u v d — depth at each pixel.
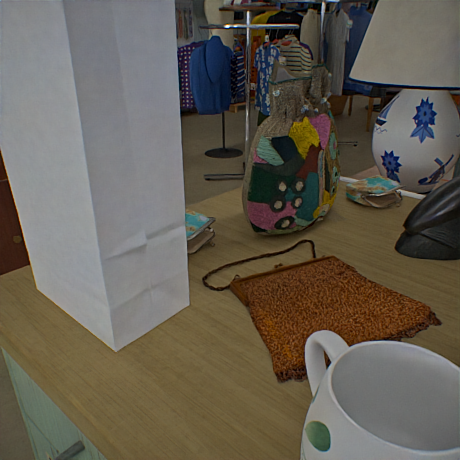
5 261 1.831
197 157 4.177
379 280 0.496
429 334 0.409
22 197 0.410
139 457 0.293
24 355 0.392
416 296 0.467
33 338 0.406
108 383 0.354
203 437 0.307
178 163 0.380
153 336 0.408
